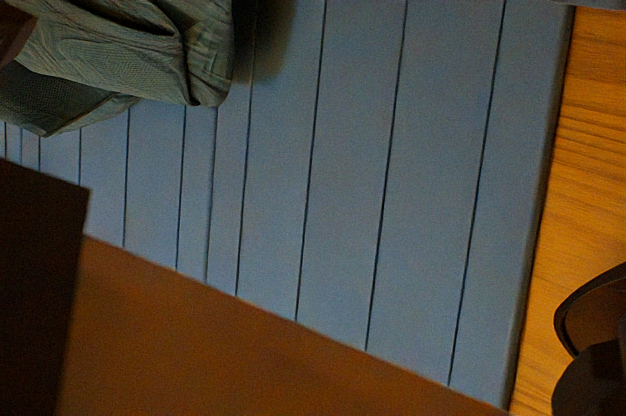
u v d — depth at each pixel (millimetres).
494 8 384
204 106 550
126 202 632
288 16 484
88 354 51
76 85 550
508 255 394
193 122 561
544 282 389
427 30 414
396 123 435
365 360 62
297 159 492
